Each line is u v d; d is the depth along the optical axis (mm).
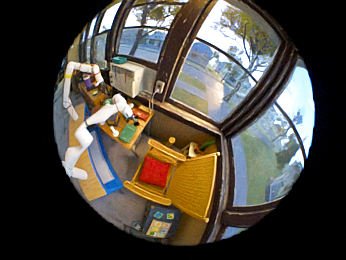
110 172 562
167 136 1351
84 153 235
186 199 380
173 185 629
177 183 617
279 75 283
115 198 359
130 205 408
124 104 366
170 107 884
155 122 1158
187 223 299
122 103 349
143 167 674
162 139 1489
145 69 693
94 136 669
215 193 475
